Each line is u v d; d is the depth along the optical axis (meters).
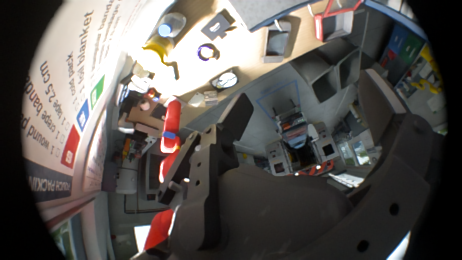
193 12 0.264
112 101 0.384
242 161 5.121
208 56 0.454
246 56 0.488
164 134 0.505
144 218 1.499
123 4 0.061
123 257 0.622
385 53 0.711
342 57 0.481
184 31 0.322
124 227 1.054
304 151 7.614
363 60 0.769
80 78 0.071
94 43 0.064
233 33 0.374
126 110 0.473
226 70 0.541
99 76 0.138
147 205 1.720
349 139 4.431
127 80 0.326
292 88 1.963
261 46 0.445
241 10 0.109
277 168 12.194
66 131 0.064
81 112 0.108
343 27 0.291
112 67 0.191
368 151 2.789
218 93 0.689
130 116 0.655
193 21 0.296
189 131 2.744
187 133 2.817
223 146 0.075
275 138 4.641
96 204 0.345
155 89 0.535
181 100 0.664
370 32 0.659
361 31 0.719
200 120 2.405
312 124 3.928
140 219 1.416
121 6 0.061
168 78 0.474
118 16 0.074
